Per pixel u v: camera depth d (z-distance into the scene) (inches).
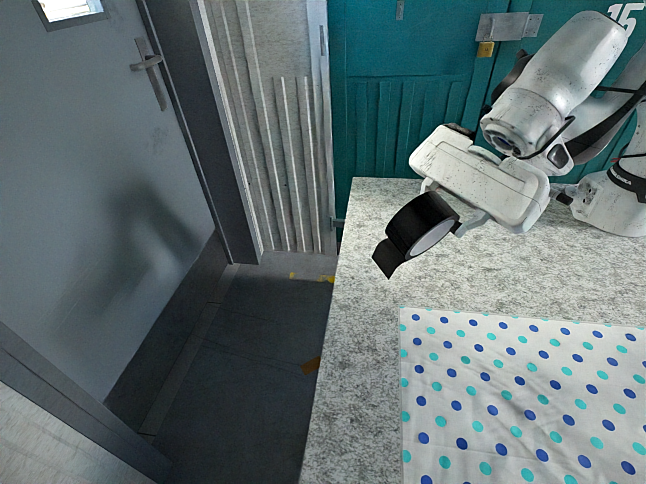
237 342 56.50
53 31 30.90
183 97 48.30
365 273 28.09
